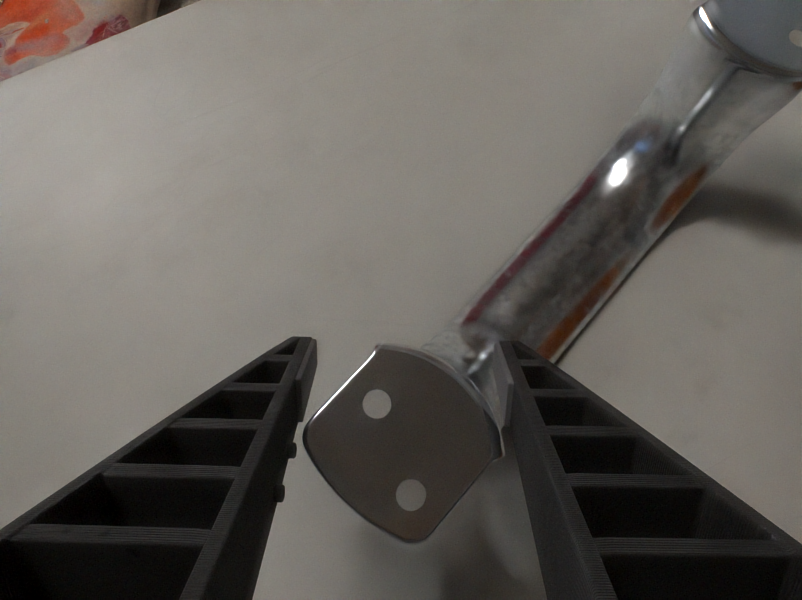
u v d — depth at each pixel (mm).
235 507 75
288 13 198
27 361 159
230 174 178
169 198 175
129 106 185
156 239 171
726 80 146
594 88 190
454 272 169
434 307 166
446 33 196
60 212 173
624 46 196
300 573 143
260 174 178
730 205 177
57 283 166
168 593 72
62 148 180
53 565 70
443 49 194
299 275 168
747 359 162
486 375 144
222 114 185
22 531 70
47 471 150
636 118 170
